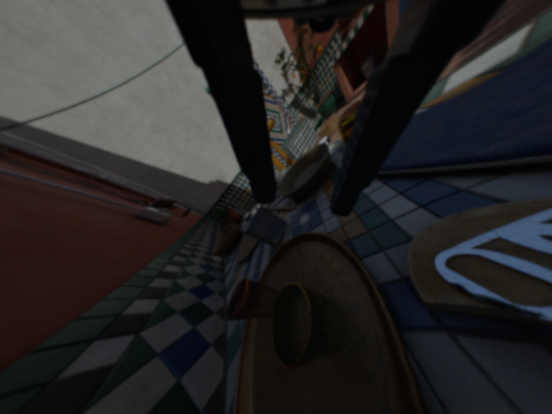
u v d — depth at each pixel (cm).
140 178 183.1
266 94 267.0
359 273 16.4
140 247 56.8
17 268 35.9
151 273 44.9
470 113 16.9
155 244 63.5
